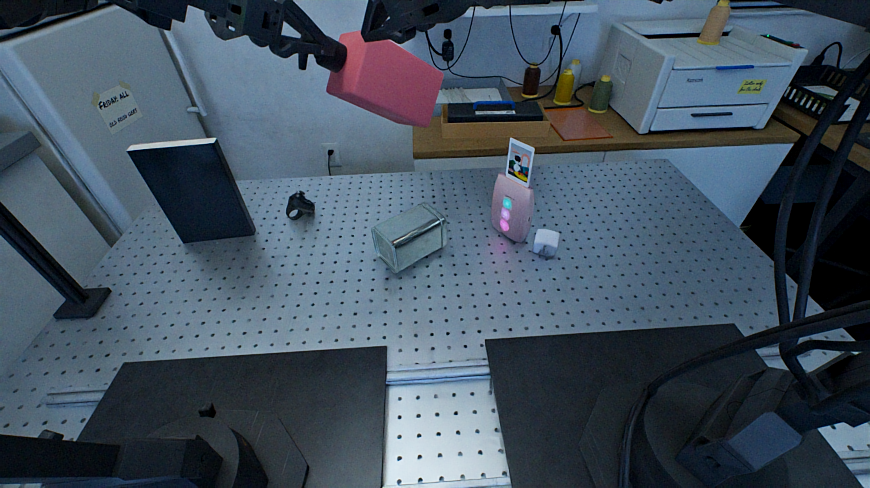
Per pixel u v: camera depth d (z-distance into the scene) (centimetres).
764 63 104.2
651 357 53.6
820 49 147.9
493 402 52.0
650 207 83.9
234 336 61.0
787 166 183.2
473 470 45.8
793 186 24.3
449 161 116.5
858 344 20.1
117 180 105.8
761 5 139.4
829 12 18.3
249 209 86.8
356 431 47.0
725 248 73.8
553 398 49.5
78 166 97.8
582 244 75.4
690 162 120.6
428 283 68.6
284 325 62.4
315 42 44.1
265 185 94.1
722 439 30.5
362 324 62.2
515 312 63.3
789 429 28.2
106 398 50.9
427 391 53.4
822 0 18.3
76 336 61.7
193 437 33.3
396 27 31.5
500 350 55.0
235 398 50.5
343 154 168.5
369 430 47.1
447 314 63.3
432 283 68.6
